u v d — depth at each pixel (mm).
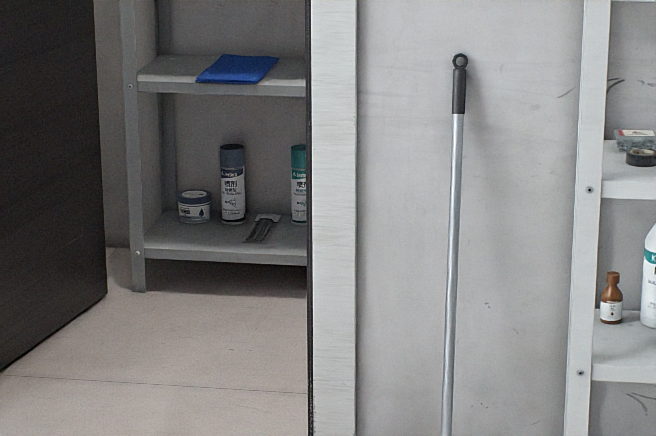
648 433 2689
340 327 2703
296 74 3764
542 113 2548
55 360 3435
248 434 3063
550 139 2559
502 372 2698
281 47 3974
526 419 2717
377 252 2667
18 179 3351
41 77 3405
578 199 2301
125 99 3713
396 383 2736
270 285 3910
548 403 2702
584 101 2255
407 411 2749
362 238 2664
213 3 3967
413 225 2642
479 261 2643
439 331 2693
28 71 3348
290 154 4057
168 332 3598
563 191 2583
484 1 2508
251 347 3506
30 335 3475
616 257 2602
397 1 2530
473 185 2604
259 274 3992
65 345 3521
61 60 3485
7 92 3271
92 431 3078
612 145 2491
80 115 3605
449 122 2578
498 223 2617
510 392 2707
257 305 3770
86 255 3703
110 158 4141
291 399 3226
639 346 2449
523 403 2709
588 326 2358
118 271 4018
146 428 3091
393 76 2569
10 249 3347
